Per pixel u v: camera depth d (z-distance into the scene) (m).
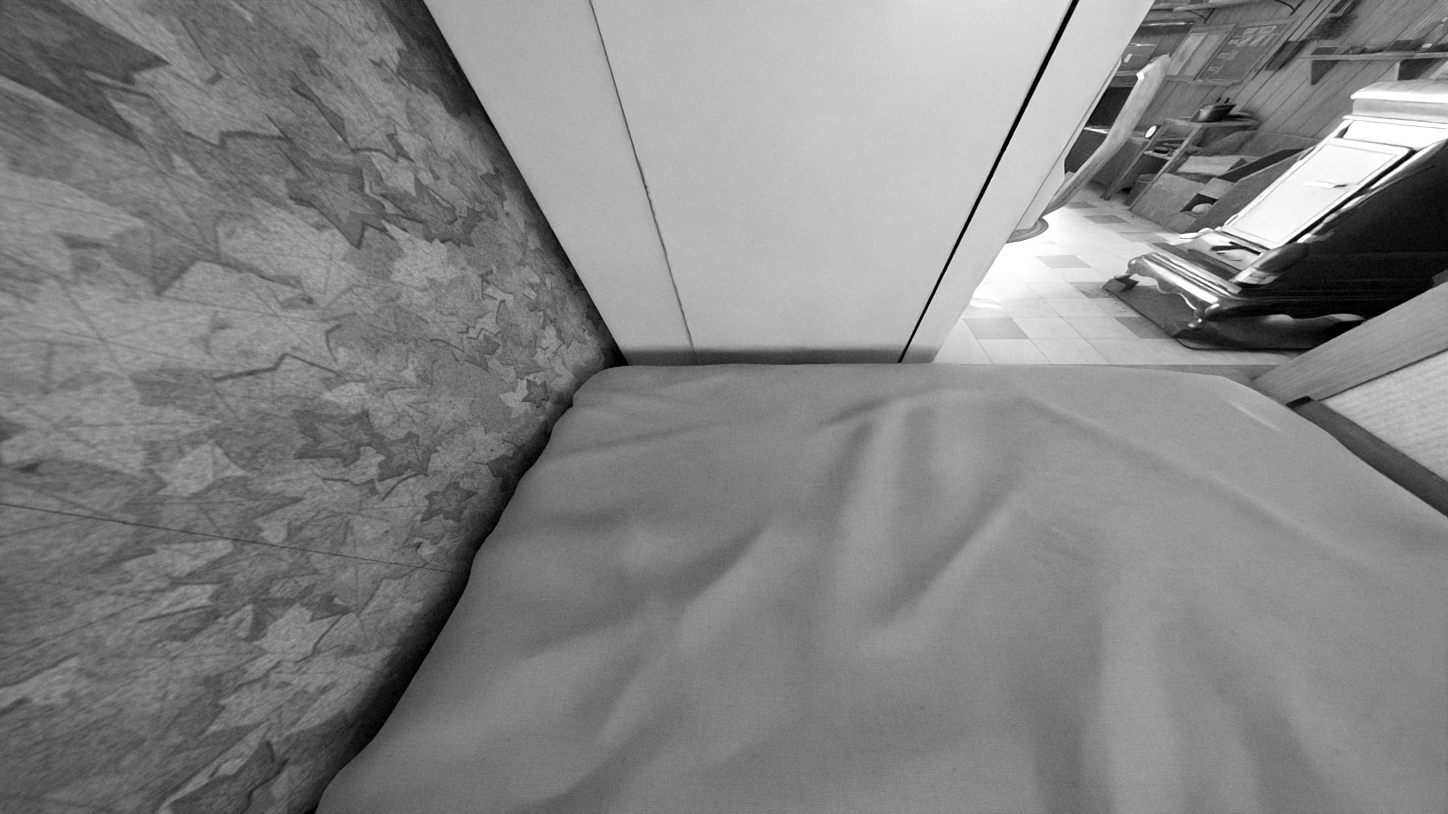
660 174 0.455
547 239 0.572
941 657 0.293
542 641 0.307
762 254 0.546
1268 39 2.222
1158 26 3.438
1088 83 0.361
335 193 0.301
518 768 0.253
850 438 0.461
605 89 0.389
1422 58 1.651
